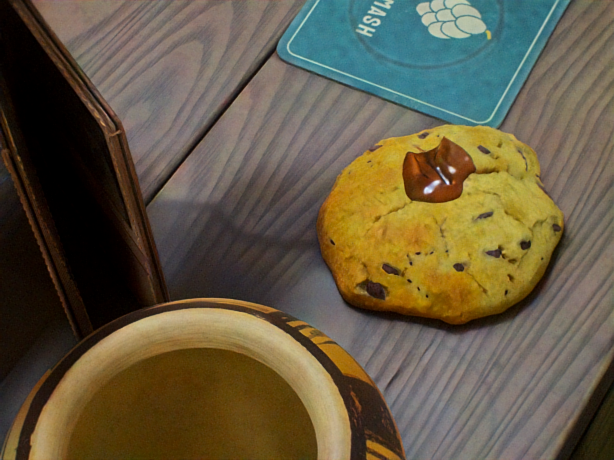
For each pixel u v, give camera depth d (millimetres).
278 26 560
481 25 551
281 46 552
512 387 465
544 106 529
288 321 404
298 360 389
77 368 392
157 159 527
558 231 486
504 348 473
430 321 481
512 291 473
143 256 435
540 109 528
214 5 568
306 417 439
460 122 525
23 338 486
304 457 439
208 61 552
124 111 540
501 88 533
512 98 530
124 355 397
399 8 559
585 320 477
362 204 484
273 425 444
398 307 476
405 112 532
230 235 505
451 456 452
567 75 537
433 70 540
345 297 481
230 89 543
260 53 553
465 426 458
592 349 471
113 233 462
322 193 513
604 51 542
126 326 399
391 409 463
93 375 393
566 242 495
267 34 558
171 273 498
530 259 477
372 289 474
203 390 447
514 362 470
